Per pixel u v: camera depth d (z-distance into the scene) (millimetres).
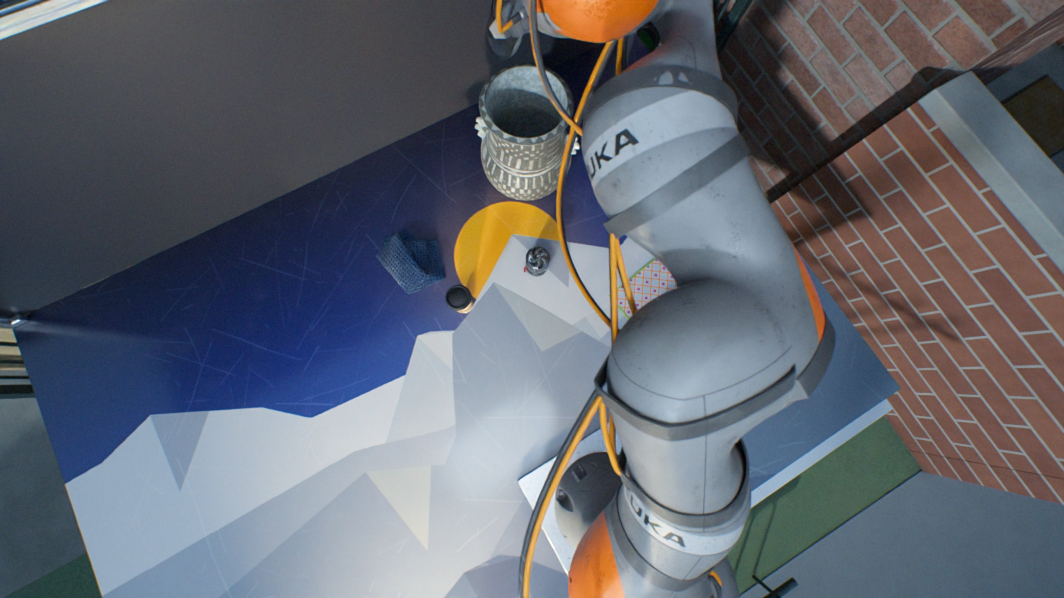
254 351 967
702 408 282
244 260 1013
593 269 1039
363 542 887
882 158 1281
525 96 912
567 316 1010
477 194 1073
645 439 315
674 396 282
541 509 354
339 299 1000
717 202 313
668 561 416
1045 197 1014
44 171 706
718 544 393
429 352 980
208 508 892
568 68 1167
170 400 937
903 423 1710
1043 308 1103
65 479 895
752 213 321
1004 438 1365
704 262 352
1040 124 2121
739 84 1750
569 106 816
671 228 333
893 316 1510
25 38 548
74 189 760
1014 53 1283
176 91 701
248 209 1036
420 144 1099
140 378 945
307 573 871
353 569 876
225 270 1006
